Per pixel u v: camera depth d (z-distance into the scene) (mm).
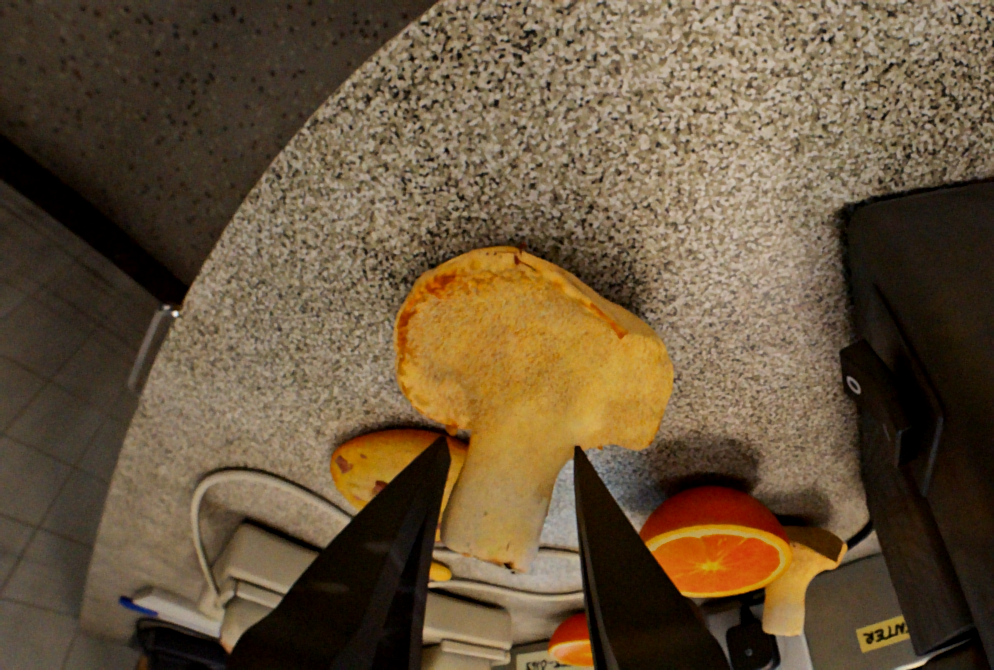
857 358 95
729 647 332
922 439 88
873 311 97
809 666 335
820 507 264
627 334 86
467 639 249
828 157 94
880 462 158
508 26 51
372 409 114
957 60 77
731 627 341
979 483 66
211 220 447
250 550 122
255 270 61
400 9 394
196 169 348
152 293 396
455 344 95
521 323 92
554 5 52
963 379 69
